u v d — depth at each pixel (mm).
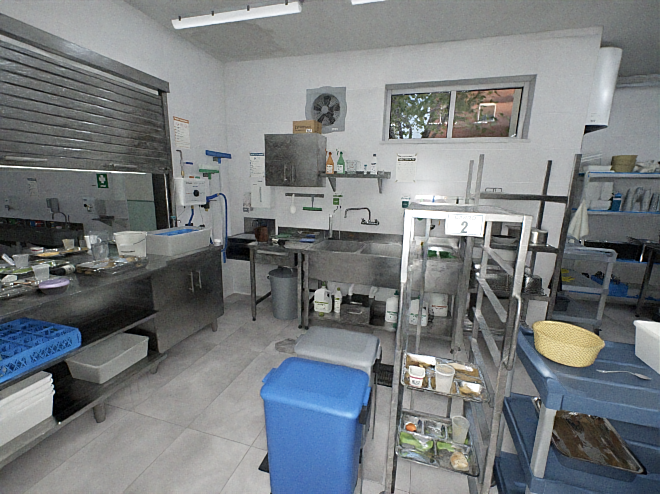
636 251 3713
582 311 3383
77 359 2047
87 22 2182
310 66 3342
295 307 3383
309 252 2959
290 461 1318
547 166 2840
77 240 4728
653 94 3668
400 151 3246
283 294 3297
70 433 1810
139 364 2167
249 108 3634
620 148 3852
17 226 5056
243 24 2727
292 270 3466
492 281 2684
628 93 3730
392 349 2830
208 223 3589
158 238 2424
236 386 2261
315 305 3234
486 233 1462
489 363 2646
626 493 1007
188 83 3124
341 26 2716
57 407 1744
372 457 1700
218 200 3731
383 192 3378
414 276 2746
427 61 3016
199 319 2743
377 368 1590
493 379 2425
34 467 1594
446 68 2981
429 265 2658
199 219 3438
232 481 1544
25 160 1831
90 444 1739
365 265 2857
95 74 2223
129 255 2144
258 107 3600
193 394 2165
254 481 1547
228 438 1801
